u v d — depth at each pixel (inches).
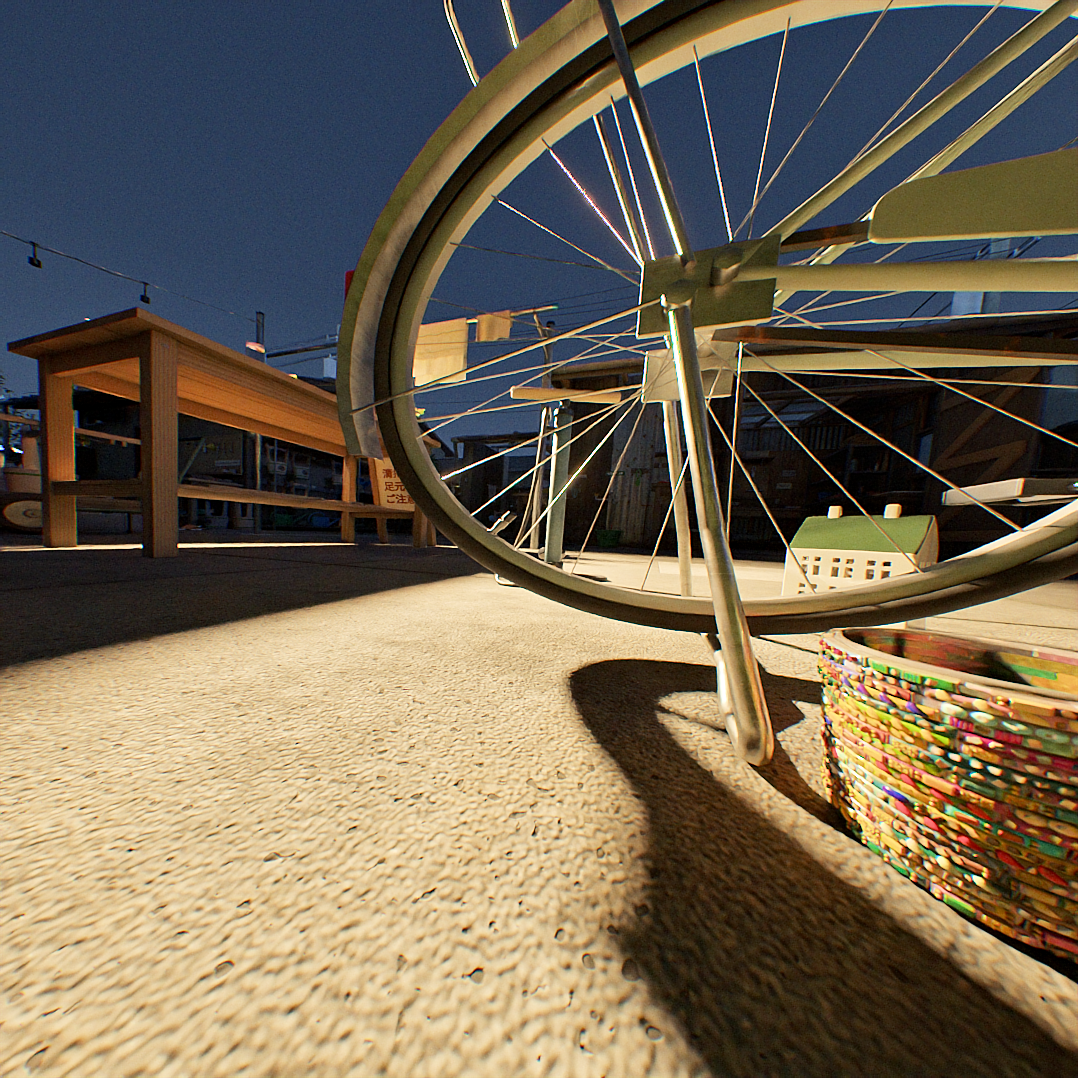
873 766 4.50
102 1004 2.84
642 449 142.14
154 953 3.19
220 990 2.96
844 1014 2.97
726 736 7.13
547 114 11.95
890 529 14.36
